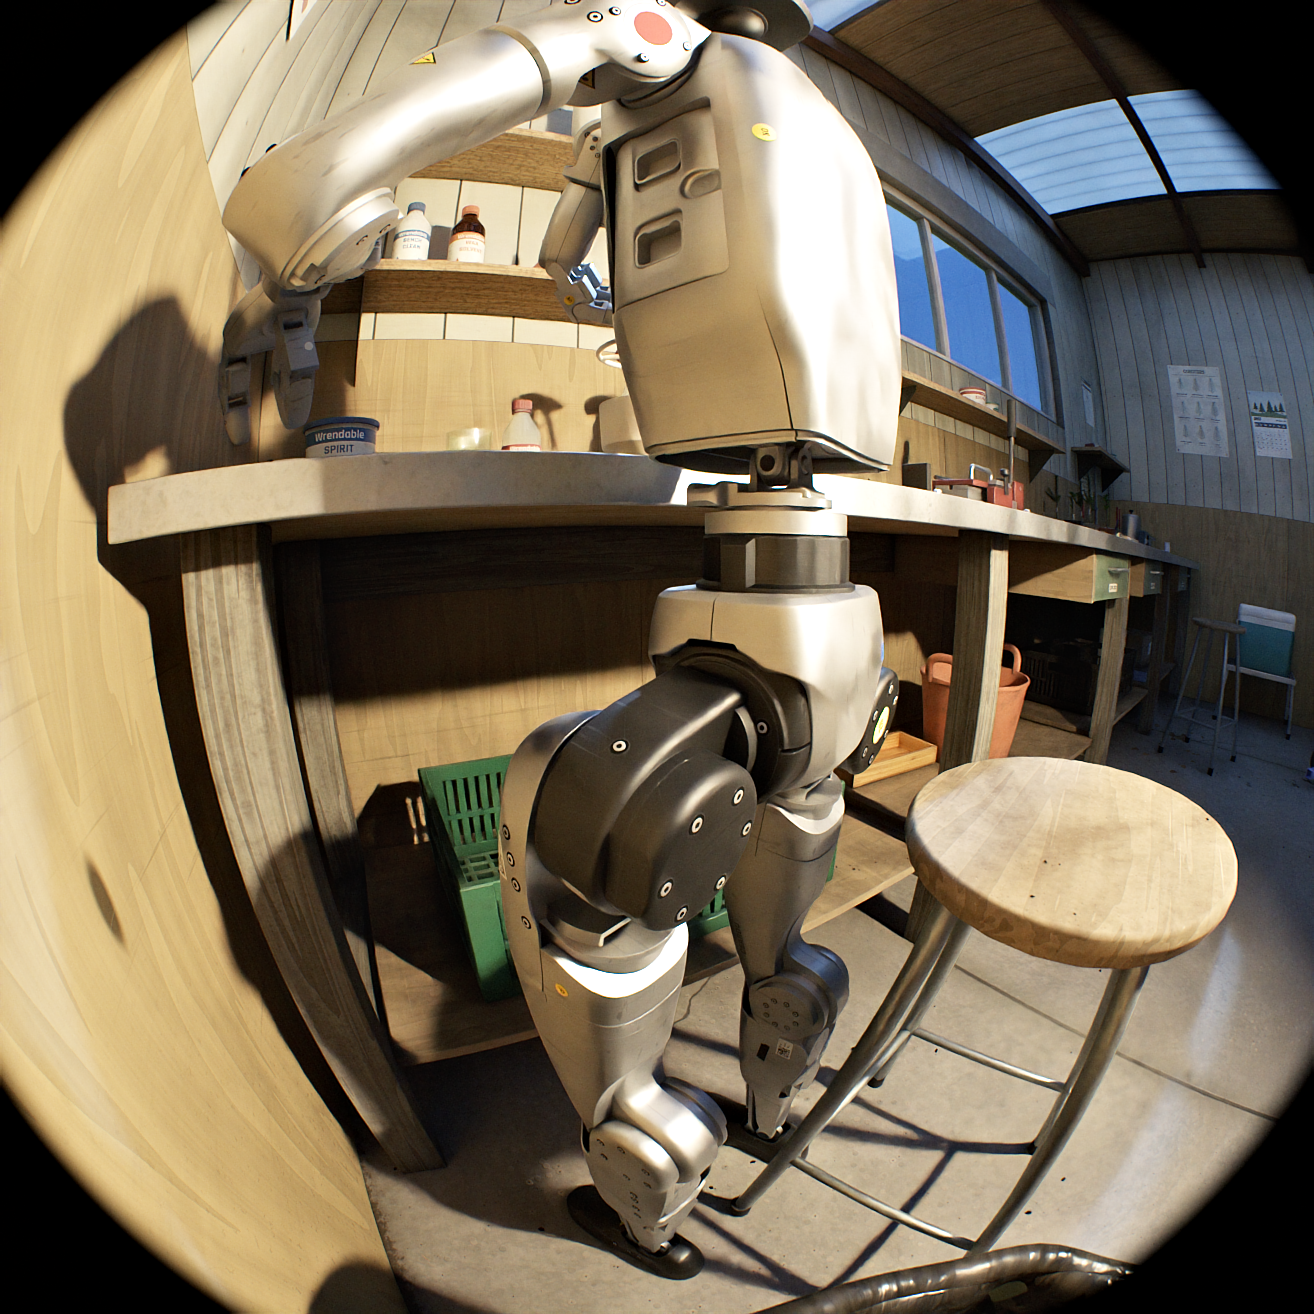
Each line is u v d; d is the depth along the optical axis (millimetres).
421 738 1075
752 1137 550
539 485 385
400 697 1042
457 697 1100
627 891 226
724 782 236
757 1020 487
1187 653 2416
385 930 754
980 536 815
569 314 426
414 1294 265
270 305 295
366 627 989
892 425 311
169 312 304
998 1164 423
